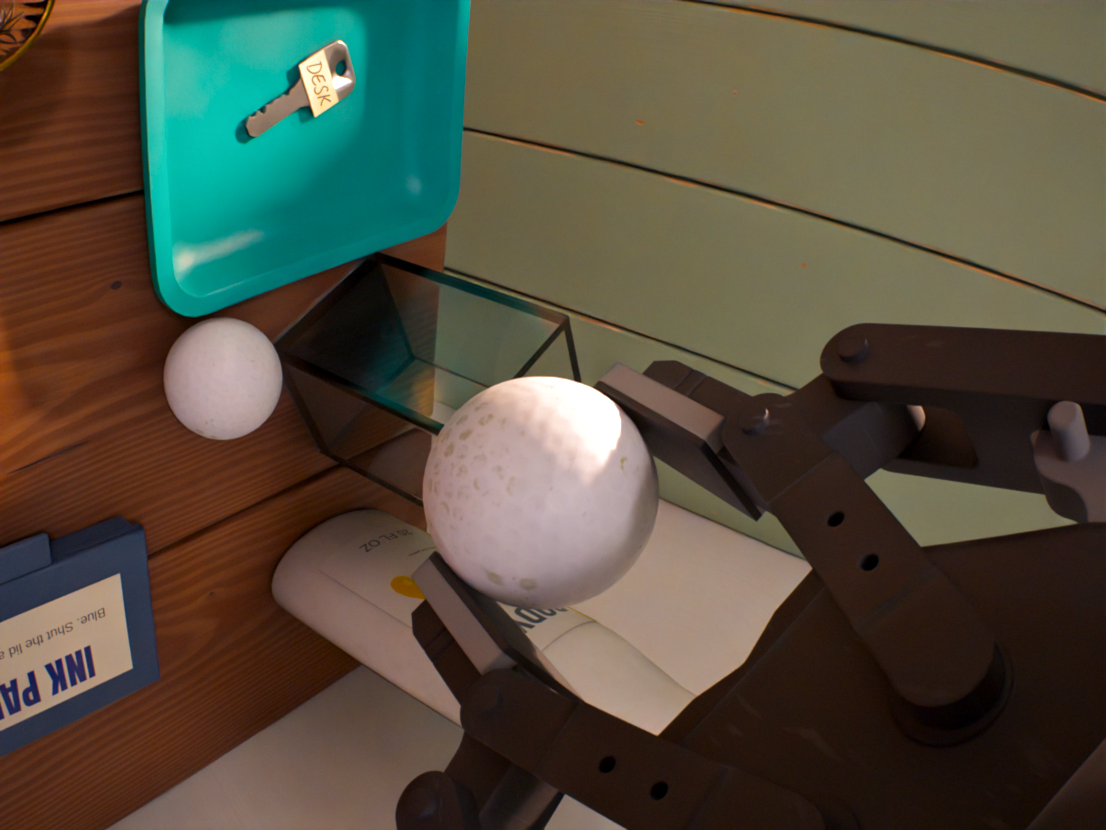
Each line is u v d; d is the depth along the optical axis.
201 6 0.253
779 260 0.560
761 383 0.594
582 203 0.631
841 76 0.497
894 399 0.127
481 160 0.669
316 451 0.387
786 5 0.500
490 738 0.126
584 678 0.334
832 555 0.106
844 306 0.544
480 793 0.126
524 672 0.138
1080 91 0.420
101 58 0.235
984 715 0.084
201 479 0.335
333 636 0.368
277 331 0.344
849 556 0.104
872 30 0.476
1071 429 0.101
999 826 0.076
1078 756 0.075
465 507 0.148
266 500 0.375
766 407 0.138
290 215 0.322
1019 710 0.083
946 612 0.088
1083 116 0.419
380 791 0.396
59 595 0.269
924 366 0.123
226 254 0.299
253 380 0.287
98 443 0.287
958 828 0.078
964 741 0.085
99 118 0.243
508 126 0.645
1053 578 0.090
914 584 0.095
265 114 0.292
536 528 0.144
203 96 0.269
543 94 0.620
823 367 0.136
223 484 0.346
